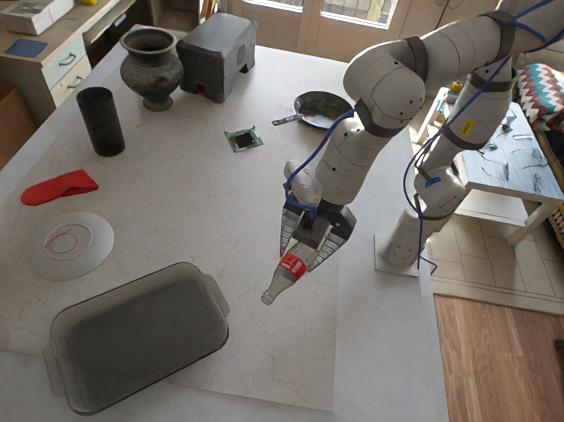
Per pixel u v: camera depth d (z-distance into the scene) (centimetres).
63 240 94.5
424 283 103.7
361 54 44.4
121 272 92.9
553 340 186.0
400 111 41.9
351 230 58.3
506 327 187.4
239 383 80.2
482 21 45.4
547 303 199.6
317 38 298.7
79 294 87.8
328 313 93.5
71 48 177.9
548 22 47.1
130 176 113.5
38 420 70.6
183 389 78.1
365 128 44.4
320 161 53.4
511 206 218.3
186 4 276.4
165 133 128.0
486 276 205.9
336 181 51.5
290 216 63.0
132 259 95.7
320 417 78.2
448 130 71.2
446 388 163.8
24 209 100.7
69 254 92.2
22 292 86.0
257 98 148.4
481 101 63.3
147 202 108.0
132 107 134.6
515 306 195.7
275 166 124.8
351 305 96.1
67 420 71.3
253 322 89.4
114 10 217.2
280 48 309.2
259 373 82.1
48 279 88.7
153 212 106.1
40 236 94.4
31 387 74.0
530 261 217.2
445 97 232.0
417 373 86.9
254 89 152.1
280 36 301.2
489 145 208.2
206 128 132.5
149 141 124.4
